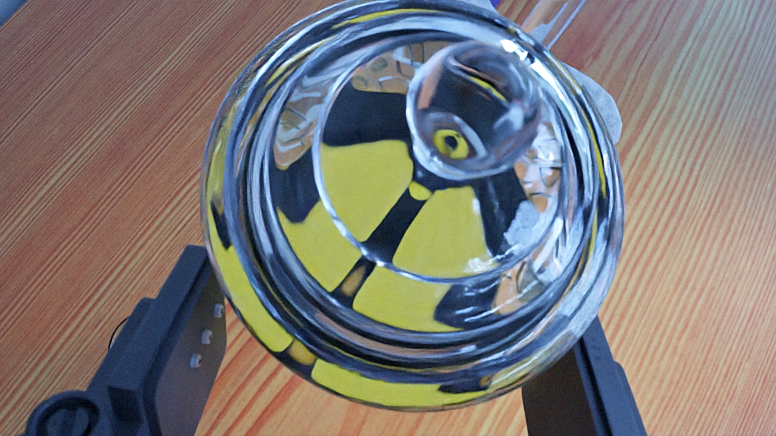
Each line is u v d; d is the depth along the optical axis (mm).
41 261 525
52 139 576
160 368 86
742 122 575
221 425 469
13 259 526
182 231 535
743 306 501
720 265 516
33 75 609
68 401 81
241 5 639
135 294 512
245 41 619
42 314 505
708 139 567
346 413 472
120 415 84
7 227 539
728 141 566
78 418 78
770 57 608
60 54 619
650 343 490
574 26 623
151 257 526
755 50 612
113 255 527
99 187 554
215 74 603
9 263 524
